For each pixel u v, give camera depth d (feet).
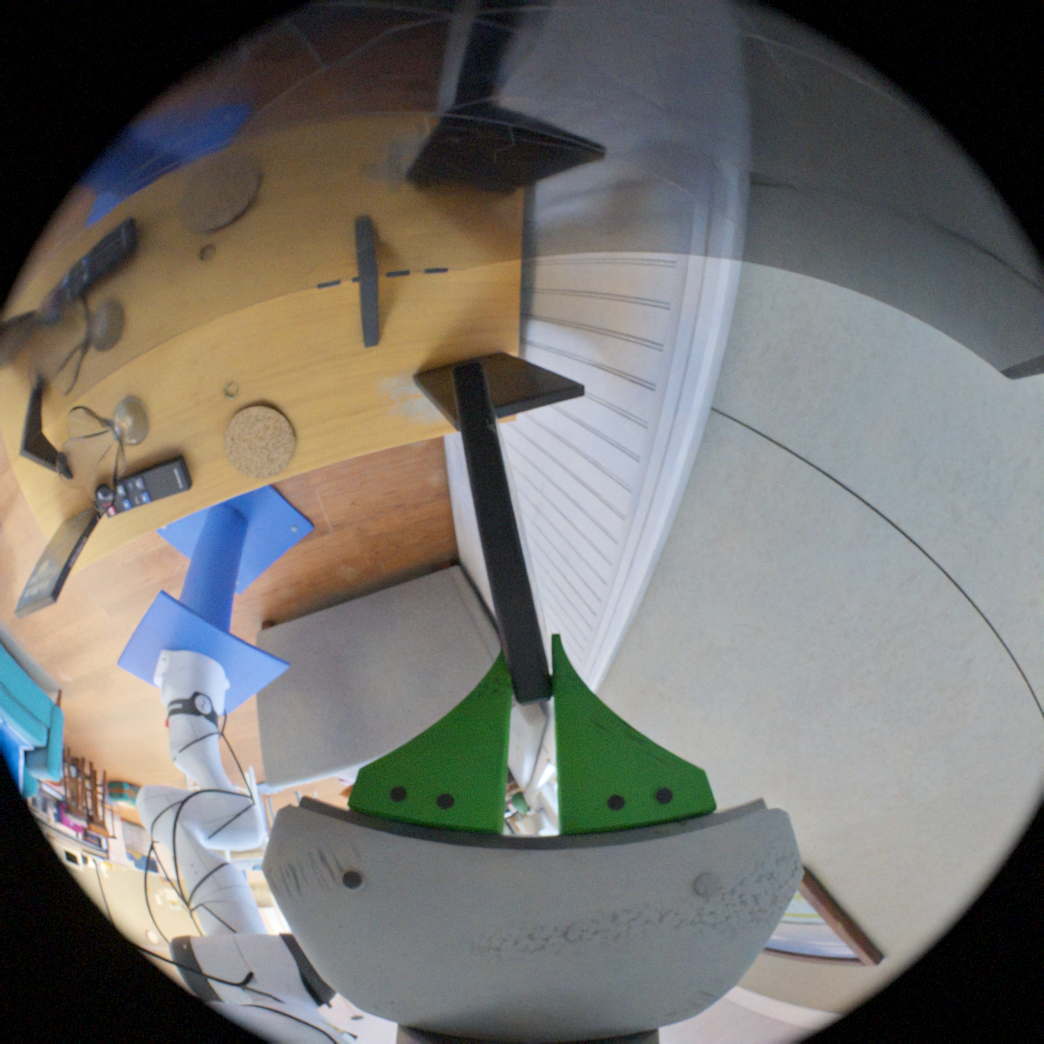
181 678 1.196
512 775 7.306
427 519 4.051
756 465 0.763
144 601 2.227
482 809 0.202
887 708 0.470
